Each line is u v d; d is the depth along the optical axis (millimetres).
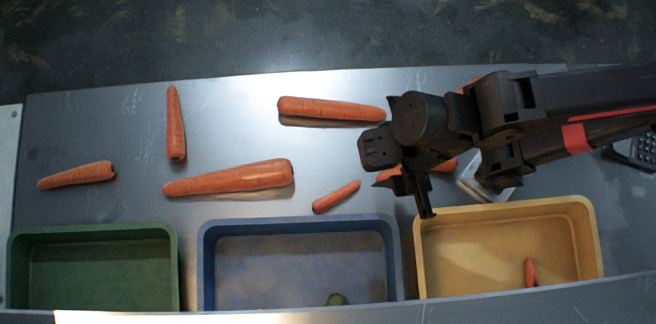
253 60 1966
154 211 906
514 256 881
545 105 598
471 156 937
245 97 967
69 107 962
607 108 589
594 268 827
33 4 2053
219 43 1987
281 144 942
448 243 888
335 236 892
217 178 891
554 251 883
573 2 2058
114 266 873
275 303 859
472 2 2047
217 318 370
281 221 842
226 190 898
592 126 702
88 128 950
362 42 1989
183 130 932
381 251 885
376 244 888
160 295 860
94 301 855
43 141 942
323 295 863
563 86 600
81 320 367
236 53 1974
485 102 617
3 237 888
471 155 937
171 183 898
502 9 2040
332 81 977
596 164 933
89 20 2023
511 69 987
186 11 2029
